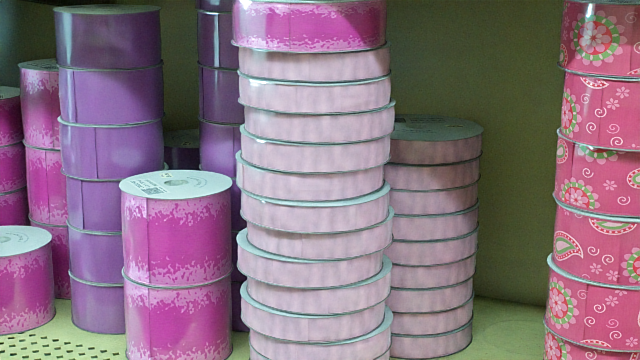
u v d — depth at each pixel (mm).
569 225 924
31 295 1259
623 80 856
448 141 1134
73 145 1205
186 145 1393
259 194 1007
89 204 1219
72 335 1252
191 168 1388
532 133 1319
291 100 959
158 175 1192
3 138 1374
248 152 1009
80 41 1169
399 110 1391
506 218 1361
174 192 1120
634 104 857
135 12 1173
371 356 1048
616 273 900
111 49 1170
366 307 1032
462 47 1333
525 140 1325
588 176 901
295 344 1025
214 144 1220
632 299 904
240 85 1008
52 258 1356
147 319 1140
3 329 1250
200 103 1232
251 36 958
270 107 970
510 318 1317
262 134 992
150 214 1106
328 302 1012
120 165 1204
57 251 1351
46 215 1341
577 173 910
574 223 918
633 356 924
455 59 1341
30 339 1239
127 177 1212
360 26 952
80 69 1181
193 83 1524
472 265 1208
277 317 1022
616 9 845
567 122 909
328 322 1017
